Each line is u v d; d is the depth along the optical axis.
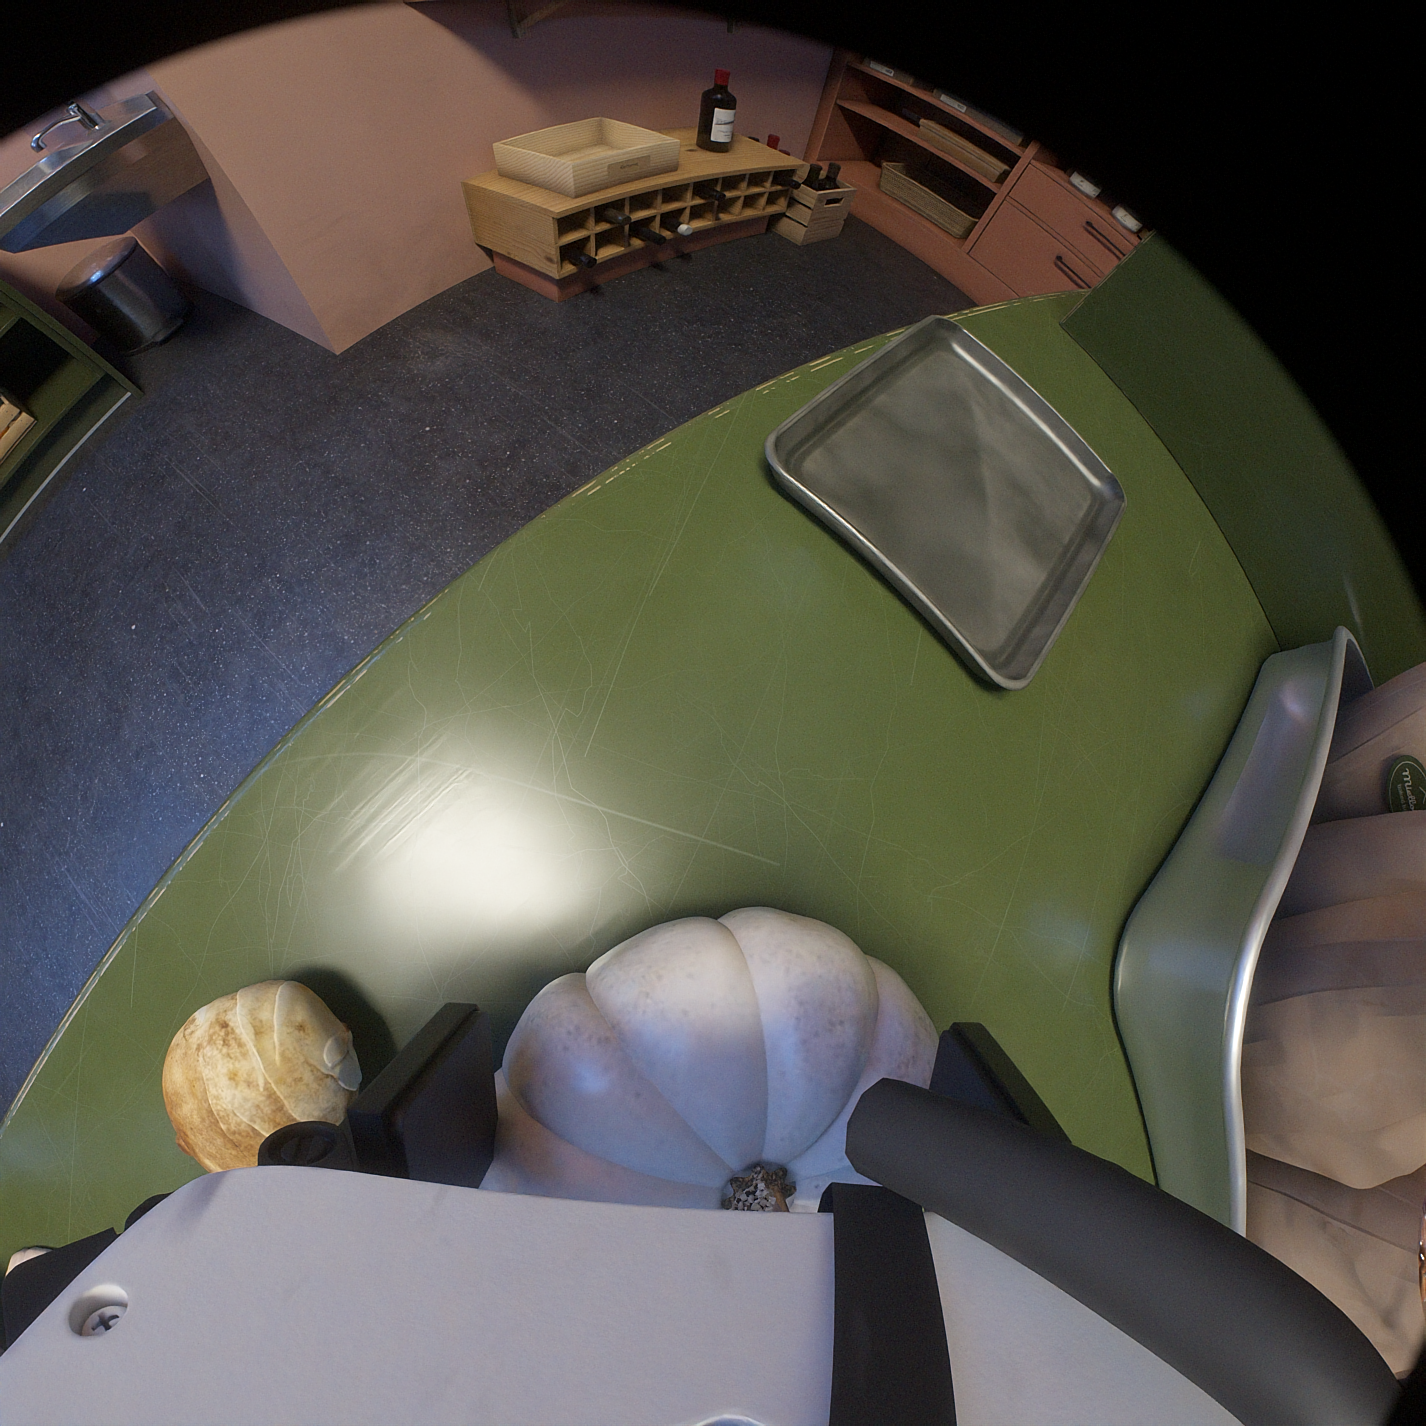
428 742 0.159
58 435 0.864
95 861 1.136
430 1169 0.091
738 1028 0.103
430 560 0.976
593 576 0.146
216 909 0.172
